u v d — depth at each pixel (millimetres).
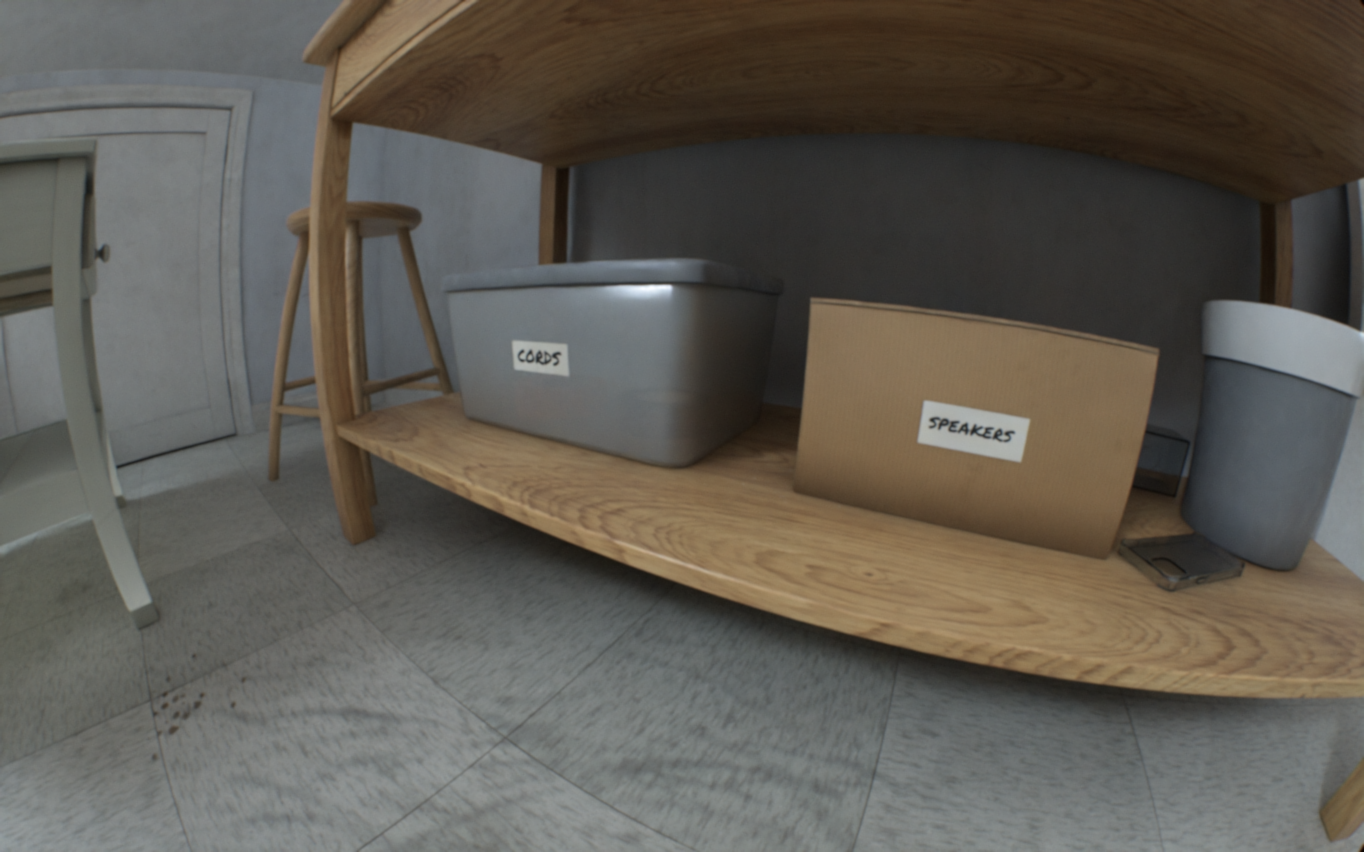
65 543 388
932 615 231
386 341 1549
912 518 355
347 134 491
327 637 423
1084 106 305
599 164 924
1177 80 175
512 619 513
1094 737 267
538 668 438
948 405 322
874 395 356
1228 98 143
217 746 235
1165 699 267
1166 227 405
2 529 146
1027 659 189
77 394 249
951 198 602
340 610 475
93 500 272
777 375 832
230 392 1075
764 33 353
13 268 141
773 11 311
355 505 624
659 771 323
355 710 336
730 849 249
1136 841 145
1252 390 195
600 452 511
